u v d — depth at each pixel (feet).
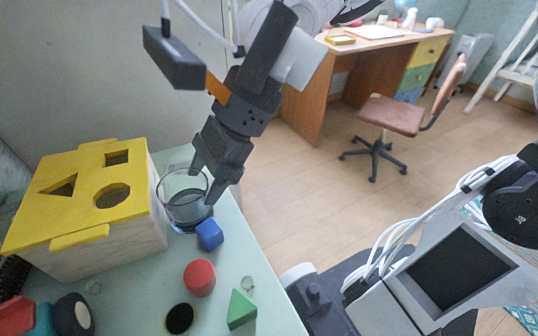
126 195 1.472
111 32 1.564
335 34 5.062
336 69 6.744
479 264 1.272
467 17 8.312
